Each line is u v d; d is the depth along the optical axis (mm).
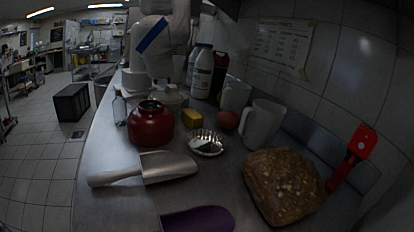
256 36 603
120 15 5230
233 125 413
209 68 578
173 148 336
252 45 635
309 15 361
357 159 199
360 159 185
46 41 3734
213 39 950
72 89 1646
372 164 225
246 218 206
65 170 981
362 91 262
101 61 5919
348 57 283
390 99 180
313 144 409
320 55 369
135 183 231
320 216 202
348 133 313
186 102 529
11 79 1898
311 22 359
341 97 328
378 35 169
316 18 342
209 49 559
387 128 193
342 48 294
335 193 254
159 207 202
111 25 5282
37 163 857
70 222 614
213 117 510
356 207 203
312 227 183
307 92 437
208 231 178
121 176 209
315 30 360
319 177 200
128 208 186
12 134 896
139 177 245
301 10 382
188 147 349
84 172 213
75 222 128
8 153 649
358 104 278
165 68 348
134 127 301
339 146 325
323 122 391
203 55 560
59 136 1319
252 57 647
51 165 941
